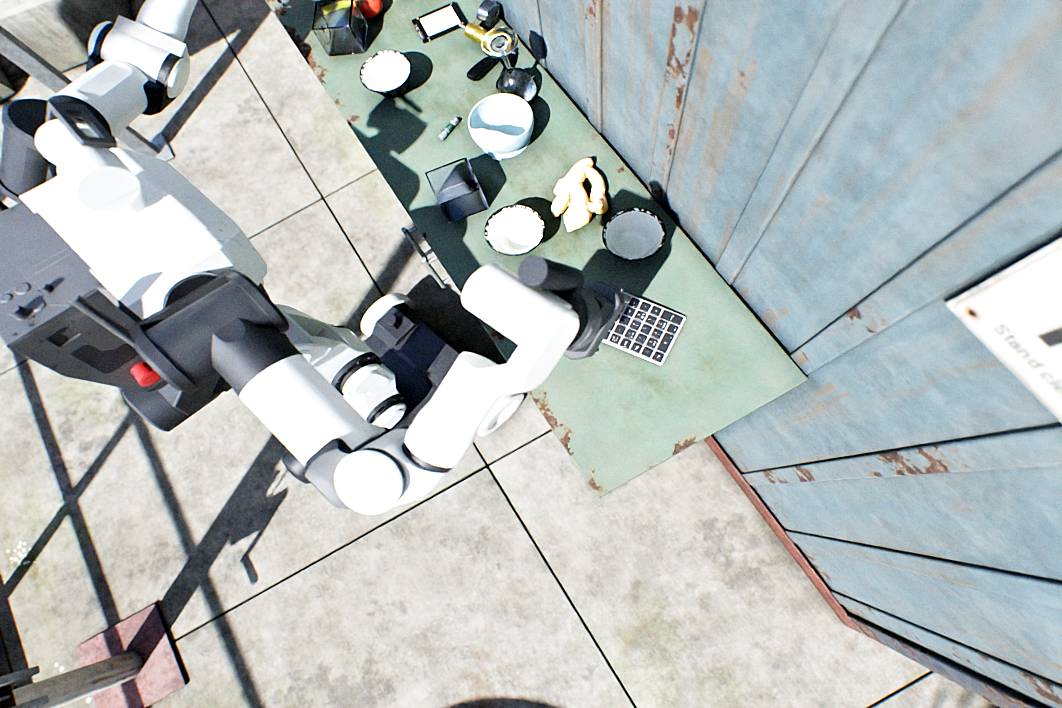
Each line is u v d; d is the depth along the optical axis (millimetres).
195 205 790
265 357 693
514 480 1960
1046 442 562
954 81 436
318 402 693
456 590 1888
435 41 1231
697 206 950
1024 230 449
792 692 1690
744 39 612
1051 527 642
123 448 2181
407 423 1887
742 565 1798
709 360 972
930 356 652
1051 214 423
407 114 1189
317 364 1311
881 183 562
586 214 1030
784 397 1109
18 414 2280
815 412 1023
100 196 677
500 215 1043
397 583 1918
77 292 708
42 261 726
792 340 934
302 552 1987
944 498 808
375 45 1249
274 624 1934
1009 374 562
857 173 583
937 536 894
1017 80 396
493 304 631
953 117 454
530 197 1100
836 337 793
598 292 795
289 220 2361
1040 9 359
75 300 653
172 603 1998
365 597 1920
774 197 725
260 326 720
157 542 2064
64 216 757
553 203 1064
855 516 1151
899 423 795
